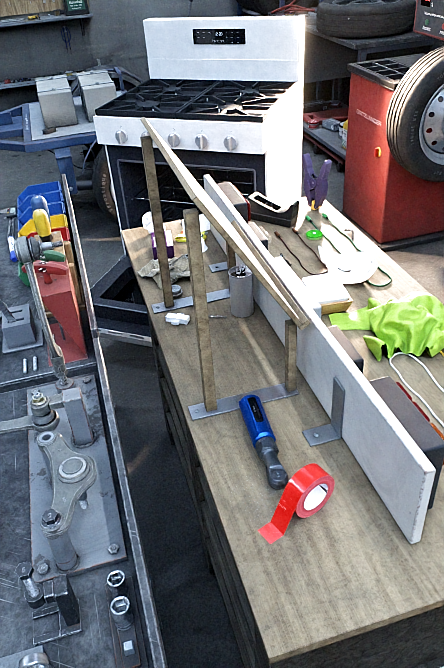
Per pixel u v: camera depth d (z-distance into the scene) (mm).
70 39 5505
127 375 2544
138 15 5551
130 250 1753
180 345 1357
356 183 3383
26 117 3931
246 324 1407
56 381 1155
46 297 1104
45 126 3664
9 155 5034
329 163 1774
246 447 1090
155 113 2433
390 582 859
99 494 910
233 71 2760
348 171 3447
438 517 942
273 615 831
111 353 2678
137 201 2874
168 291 1457
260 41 2645
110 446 1005
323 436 1094
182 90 2739
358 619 818
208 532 1533
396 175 3056
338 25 3556
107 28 5539
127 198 2780
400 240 3300
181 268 1616
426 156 2776
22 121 3854
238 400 1188
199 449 1093
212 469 1053
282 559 900
